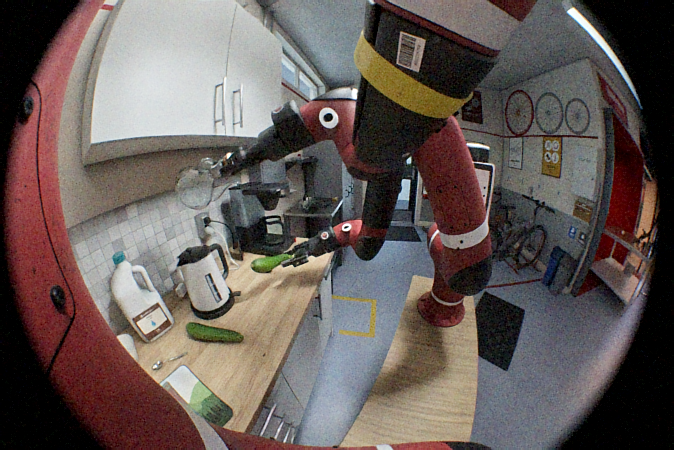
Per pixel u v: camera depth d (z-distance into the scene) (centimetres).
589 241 66.9
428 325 53.1
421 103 9.7
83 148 16.4
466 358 35.9
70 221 16.3
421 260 238.8
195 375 27.3
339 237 63.4
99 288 24.7
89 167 22.5
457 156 23.8
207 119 45.0
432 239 46.4
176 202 63.7
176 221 63.9
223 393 25.2
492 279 171.5
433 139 24.3
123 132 20.1
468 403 21.7
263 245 93.9
